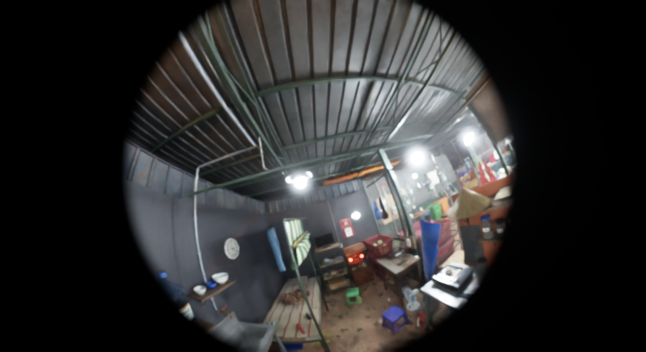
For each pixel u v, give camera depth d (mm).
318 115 1617
